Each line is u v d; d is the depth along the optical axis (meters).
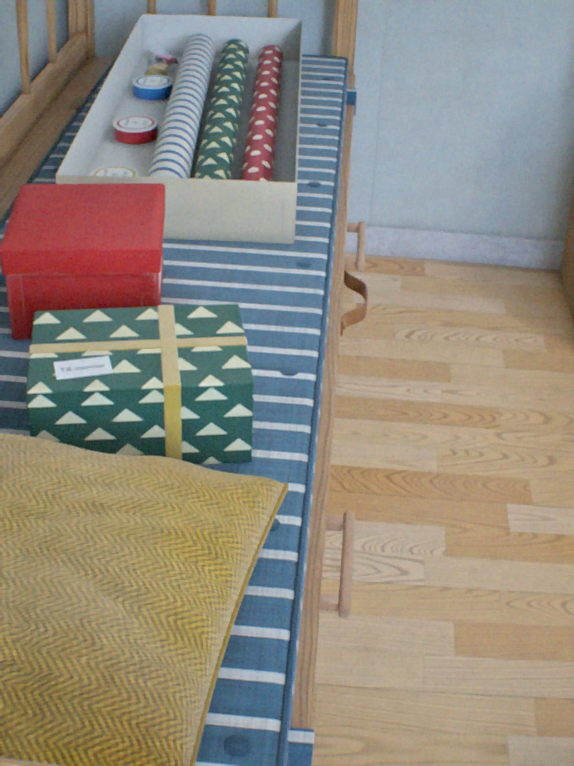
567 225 2.332
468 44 2.131
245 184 1.341
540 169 2.266
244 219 1.368
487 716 1.361
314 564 0.959
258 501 0.867
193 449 0.999
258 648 0.827
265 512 0.867
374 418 1.899
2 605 0.707
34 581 0.730
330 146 1.665
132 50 1.885
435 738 1.331
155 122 1.647
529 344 2.119
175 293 1.273
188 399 0.967
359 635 1.478
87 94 1.944
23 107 1.736
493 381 2.007
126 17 2.160
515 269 2.377
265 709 0.777
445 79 2.177
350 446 1.831
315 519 1.009
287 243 1.385
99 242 1.131
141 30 1.976
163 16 1.971
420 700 1.383
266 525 0.869
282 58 1.934
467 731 1.341
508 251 2.368
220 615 0.762
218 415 0.981
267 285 1.295
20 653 0.680
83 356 0.993
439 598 1.540
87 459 0.862
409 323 2.168
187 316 1.056
